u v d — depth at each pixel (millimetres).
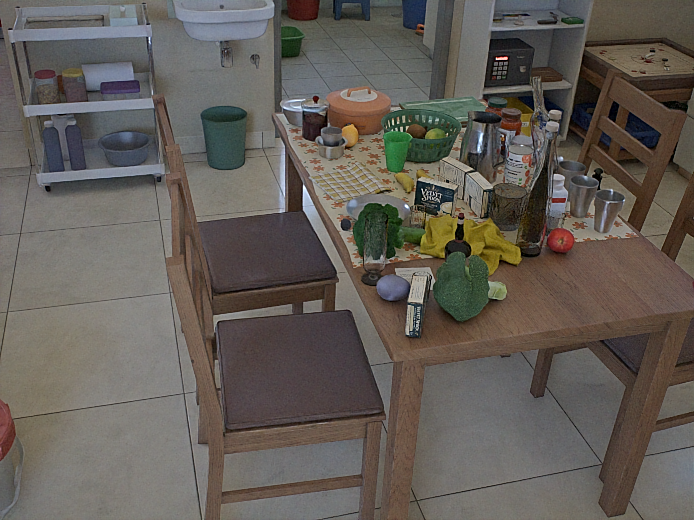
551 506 2192
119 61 3796
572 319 1687
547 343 1742
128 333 2801
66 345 2731
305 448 2350
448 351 1604
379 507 2169
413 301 1570
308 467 2285
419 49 5899
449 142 2445
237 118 4030
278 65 4142
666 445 2412
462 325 1655
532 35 4285
